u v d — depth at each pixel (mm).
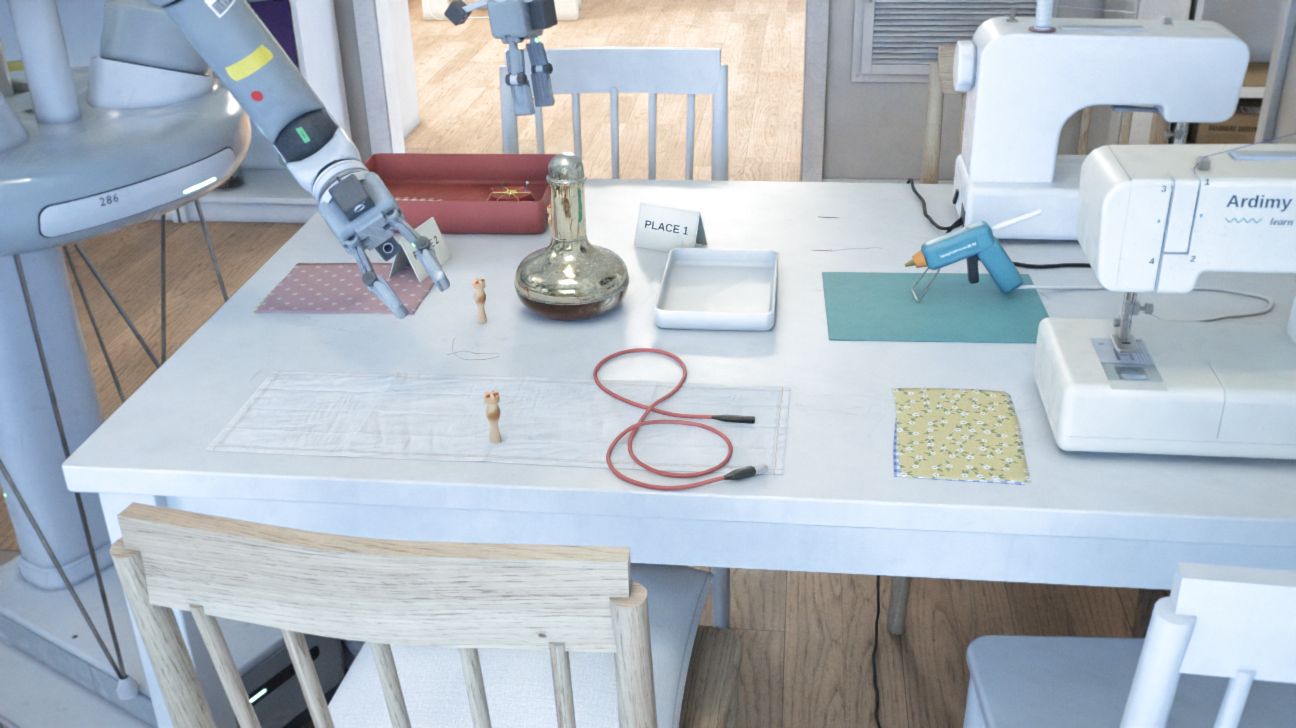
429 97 5312
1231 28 3672
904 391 1338
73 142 1474
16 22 1488
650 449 1242
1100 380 1186
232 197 3953
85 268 3685
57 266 1799
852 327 1479
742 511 1173
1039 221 1683
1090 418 1186
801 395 1337
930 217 1786
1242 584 809
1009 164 1681
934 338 1448
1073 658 1385
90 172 1440
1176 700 1323
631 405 1323
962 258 1519
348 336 1491
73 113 1549
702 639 1427
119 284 3572
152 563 918
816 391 1344
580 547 859
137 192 1487
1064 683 1350
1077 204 1667
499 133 4819
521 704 1186
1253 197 1104
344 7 3978
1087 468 1195
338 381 1387
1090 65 1612
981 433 1256
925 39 3805
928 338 1448
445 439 1268
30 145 1455
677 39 6185
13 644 1906
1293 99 2256
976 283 1585
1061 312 1508
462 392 1357
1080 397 1178
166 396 1366
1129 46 1596
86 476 1241
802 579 2277
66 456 1590
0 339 1754
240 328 1518
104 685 1781
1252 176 1105
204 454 1254
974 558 1214
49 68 1512
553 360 1423
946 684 2022
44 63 1508
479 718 940
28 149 1444
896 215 1814
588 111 5066
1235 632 826
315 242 1768
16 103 1630
